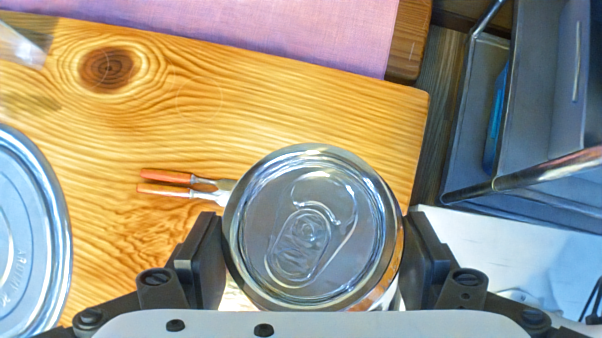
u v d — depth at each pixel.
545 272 0.598
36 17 0.646
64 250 0.587
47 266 0.586
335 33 0.905
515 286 0.599
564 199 0.714
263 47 0.916
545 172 0.532
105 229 0.595
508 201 1.080
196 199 0.594
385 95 0.600
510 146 0.752
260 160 0.166
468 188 0.862
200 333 0.091
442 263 0.130
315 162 0.168
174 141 0.606
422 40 0.898
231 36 0.917
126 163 0.605
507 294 0.588
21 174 0.607
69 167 0.609
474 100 1.118
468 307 0.111
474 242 0.610
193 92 0.614
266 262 0.159
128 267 0.586
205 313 0.100
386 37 0.900
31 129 0.620
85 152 0.611
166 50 0.624
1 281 0.587
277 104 0.605
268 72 0.612
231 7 0.924
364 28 0.905
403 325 0.094
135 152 0.607
